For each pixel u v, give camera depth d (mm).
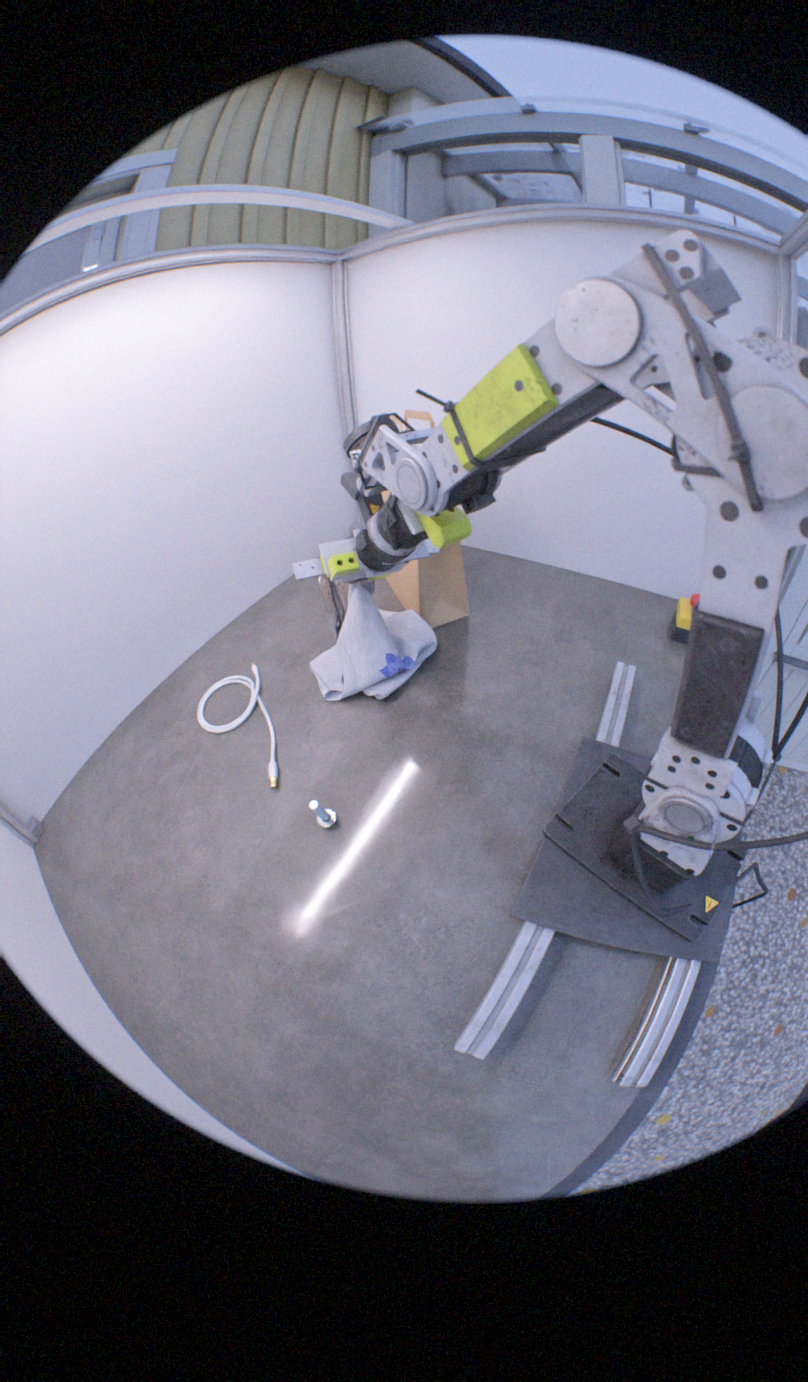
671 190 455
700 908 233
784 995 413
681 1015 152
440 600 632
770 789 1147
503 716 492
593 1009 195
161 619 497
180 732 438
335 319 598
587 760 395
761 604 126
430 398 193
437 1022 192
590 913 258
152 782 360
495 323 529
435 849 348
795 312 261
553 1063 147
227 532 592
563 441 625
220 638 614
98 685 381
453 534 323
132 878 236
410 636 583
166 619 507
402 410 720
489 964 246
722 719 157
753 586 126
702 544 611
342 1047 152
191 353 371
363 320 608
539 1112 92
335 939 255
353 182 522
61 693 306
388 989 218
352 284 554
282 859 319
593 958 242
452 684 538
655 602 693
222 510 566
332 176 442
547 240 386
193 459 471
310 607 688
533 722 483
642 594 714
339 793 396
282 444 642
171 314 292
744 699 145
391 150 433
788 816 1025
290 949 236
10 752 182
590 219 324
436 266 483
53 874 160
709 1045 375
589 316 112
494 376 168
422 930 274
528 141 374
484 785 411
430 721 486
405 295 543
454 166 613
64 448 233
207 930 224
